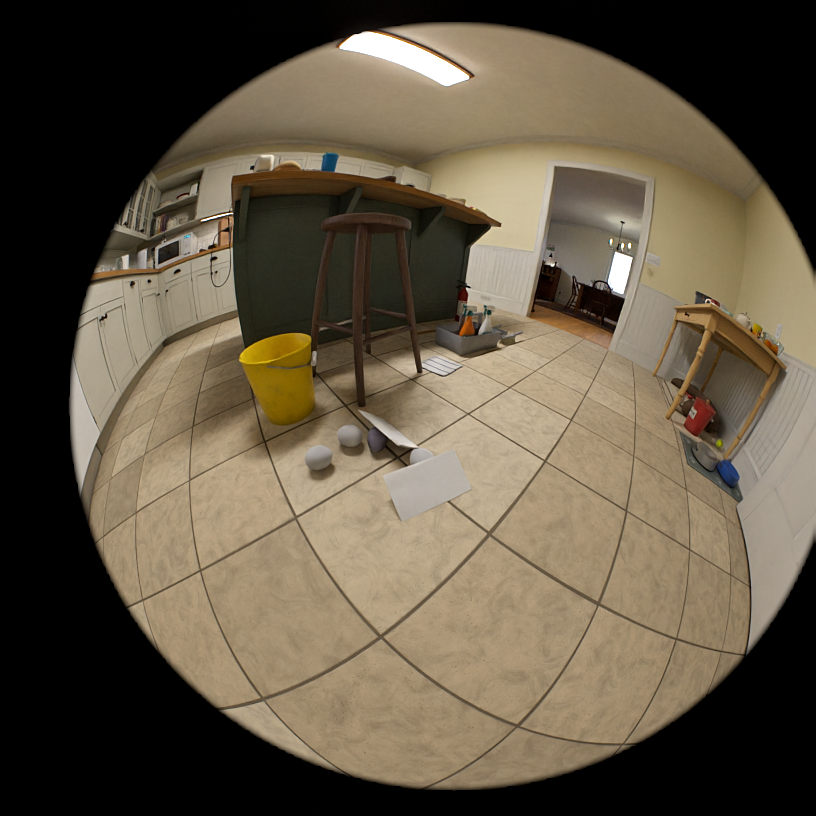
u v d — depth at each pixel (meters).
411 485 0.489
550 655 0.218
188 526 0.242
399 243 0.666
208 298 1.329
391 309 1.454
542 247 2.178
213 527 0.283
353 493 0.481
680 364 1.596
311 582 0.290
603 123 0.621
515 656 0.225
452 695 0.159
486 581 0.356
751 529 0.254
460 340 1.189
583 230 4.516
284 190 0.508
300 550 0.335
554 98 0.529
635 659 0.153
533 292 2.531
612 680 0.130
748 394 0.665
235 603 0.181
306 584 0.283
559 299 5.941
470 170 2.120
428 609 0.299
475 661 0.219
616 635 0.222
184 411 0.524
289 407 0.588
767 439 0.387
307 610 0.241
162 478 0.279
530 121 1.032
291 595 0.253
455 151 2.018
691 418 0.917
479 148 1.835
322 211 0.763
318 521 0.401
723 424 0.930
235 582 0.217
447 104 0.909
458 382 0.985
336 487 0.485
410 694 0.153
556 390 1.059
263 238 0.626
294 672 0.125
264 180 0.347
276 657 0.134
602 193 2.237
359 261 0.555
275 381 0.514
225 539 0.278
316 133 1.071
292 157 1.136
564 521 0.481
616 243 4.095
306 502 0.431
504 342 1.500
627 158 0.905
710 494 0.521
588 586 0.336
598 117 0.565
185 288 1.016
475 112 1.036
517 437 0.732
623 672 0.136
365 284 0.857
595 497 0.545
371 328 1.404
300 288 0.927
